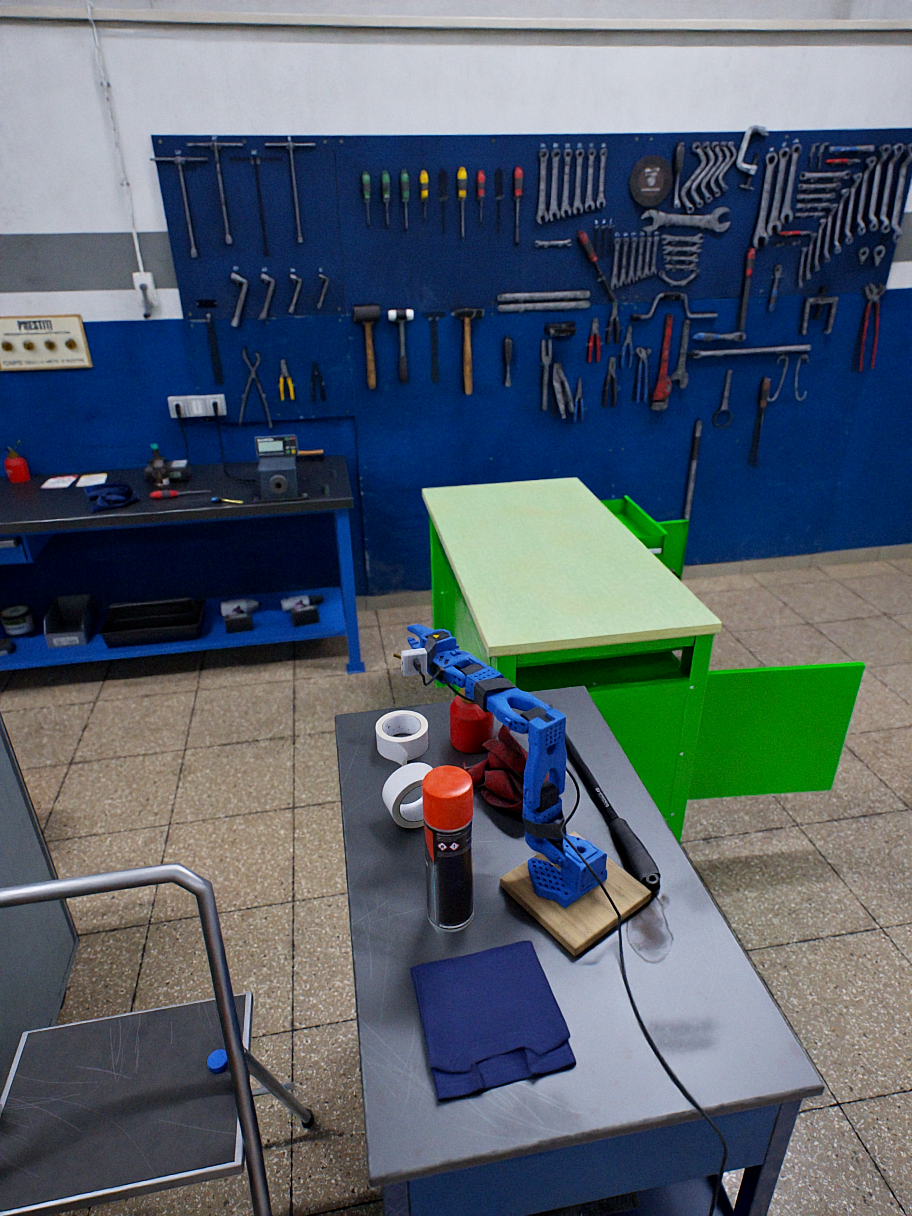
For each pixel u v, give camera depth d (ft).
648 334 11.356
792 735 7.281
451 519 8.548
